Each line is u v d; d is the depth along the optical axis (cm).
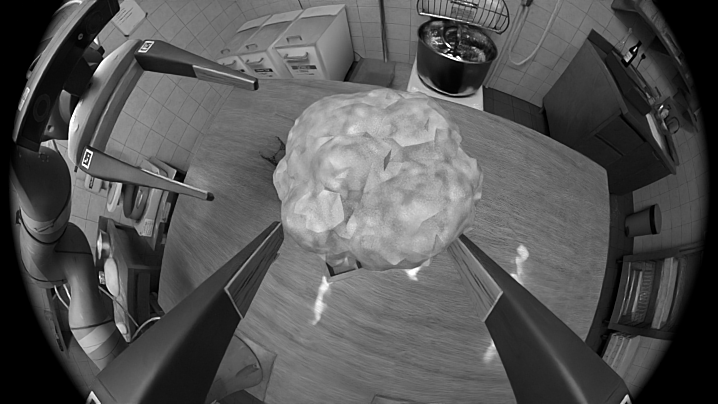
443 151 8.1
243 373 35.8
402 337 42.8
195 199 66.1
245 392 91.5
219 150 71.0
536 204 46.8
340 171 7.8
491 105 137.2
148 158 93.5
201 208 64.2
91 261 12.9
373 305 46.8
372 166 7.9
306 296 49.8
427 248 6.9
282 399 38.2
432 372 37.5
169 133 107.6
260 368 41.3
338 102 9.3
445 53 95.1
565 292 35.6
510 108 134.0
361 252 8.0
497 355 35.1
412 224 6.8
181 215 65.3
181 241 61.6
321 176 8.1
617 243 75.4
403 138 7.9
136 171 6.9
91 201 46.7
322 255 10.9
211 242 59.1
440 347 40.0
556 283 37.7
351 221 8.3
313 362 43.0
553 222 43.8
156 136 96.4
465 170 8.0
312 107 10.1
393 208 7.2
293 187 9.7
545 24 62.2
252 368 40.1
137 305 47.5
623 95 31.5
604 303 62.7
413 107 8.3
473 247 7.5
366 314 46.3
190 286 55.1
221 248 57.9
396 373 39.1
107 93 5.4
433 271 47.3
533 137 52.9
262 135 68.7
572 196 44.2
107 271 40.3
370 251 7.7
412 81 101.1
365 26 128.5
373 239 7.5
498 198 49.8
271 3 113.8
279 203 59.3
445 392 33.9
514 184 50.0
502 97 138.3
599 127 54.0
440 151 8.0
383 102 9.4
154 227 74.8
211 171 68.5
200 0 77.1
